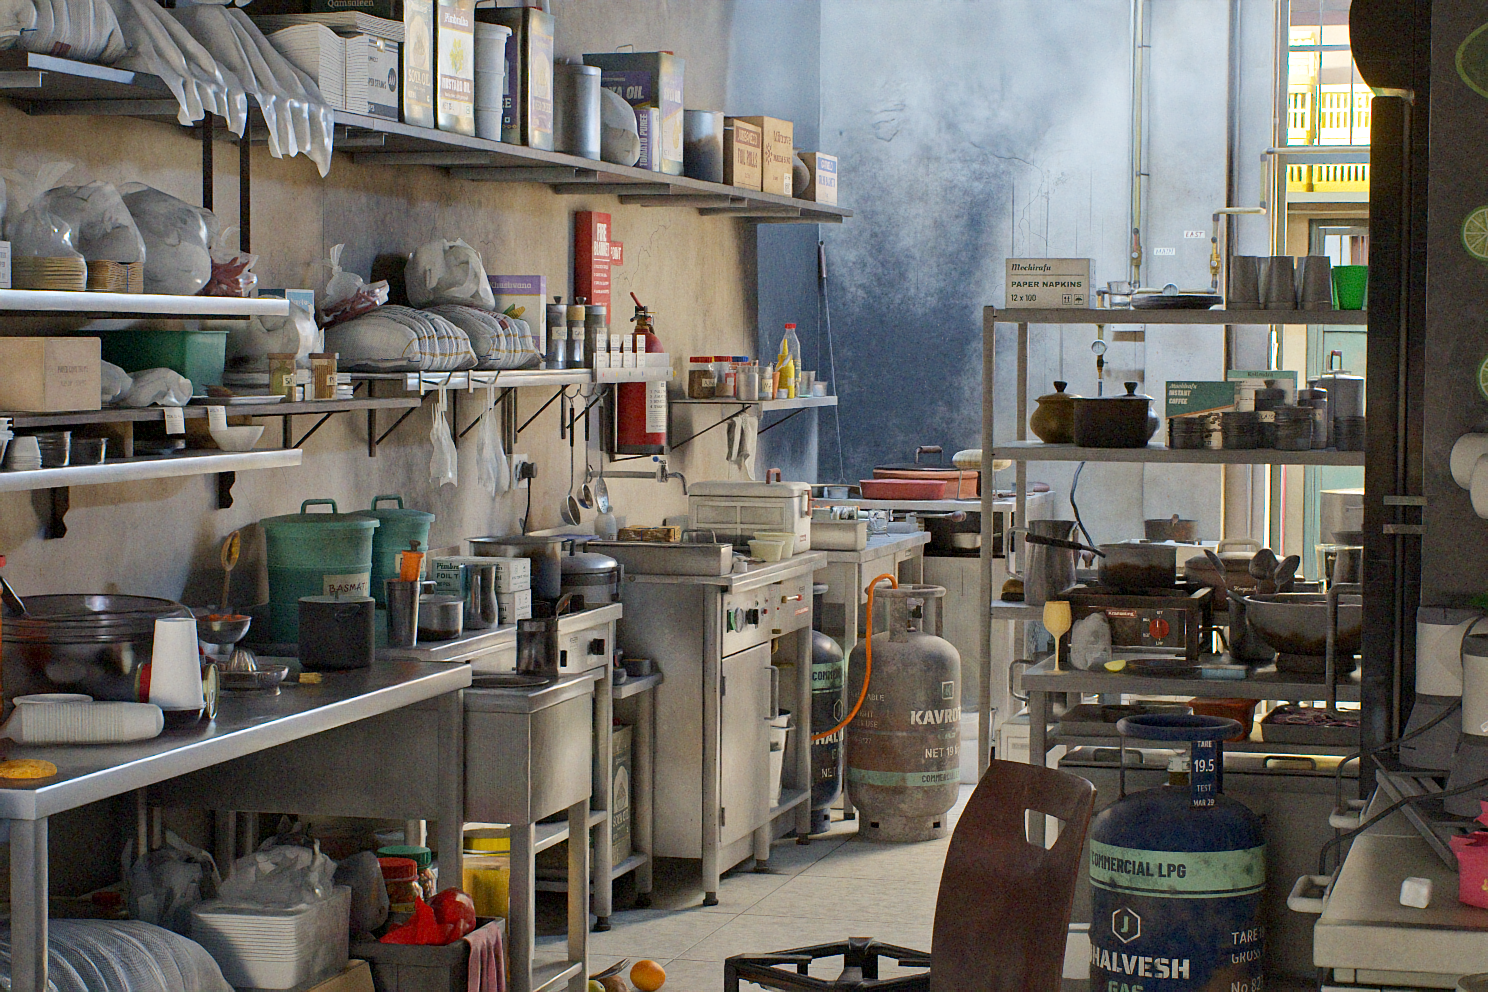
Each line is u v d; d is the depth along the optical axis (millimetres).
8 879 5524
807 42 11142
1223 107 10848
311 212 6790
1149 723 5988
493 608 6775
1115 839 5818
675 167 8534
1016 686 7431
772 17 10650
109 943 4733
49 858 5672
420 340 6695
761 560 8407
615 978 6640
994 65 11171
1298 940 6379
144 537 6025
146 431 5845
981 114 11193
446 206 7603
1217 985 5771
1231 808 5836
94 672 4963
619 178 8039
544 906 7939
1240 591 6859
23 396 4852
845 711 9393
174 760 4536
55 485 4884
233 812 6347
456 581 6913
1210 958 5767
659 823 7995
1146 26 11023
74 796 4233
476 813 5810
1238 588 6859
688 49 9649
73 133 5705
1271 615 6376
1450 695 3985
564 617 7196
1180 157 10895
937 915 4337
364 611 5662
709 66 9887
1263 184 10894
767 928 7663
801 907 7949
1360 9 4293
